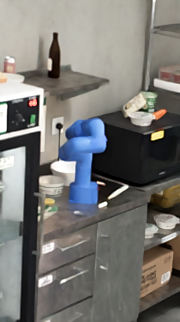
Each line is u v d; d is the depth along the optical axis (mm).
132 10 5119
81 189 4461
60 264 4239
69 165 4819
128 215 4608
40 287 4158
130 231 4663
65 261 4265
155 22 5334
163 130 4841
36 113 3763
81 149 4215
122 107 5284
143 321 5285
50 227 4142
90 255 4424
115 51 5088
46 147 4809
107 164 4910
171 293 5303
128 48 5181
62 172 4640
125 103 5298
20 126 3702
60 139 4889
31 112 3735
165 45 5483
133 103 5014
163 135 4854
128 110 4992
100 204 4451
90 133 4260
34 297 4085
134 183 4855
